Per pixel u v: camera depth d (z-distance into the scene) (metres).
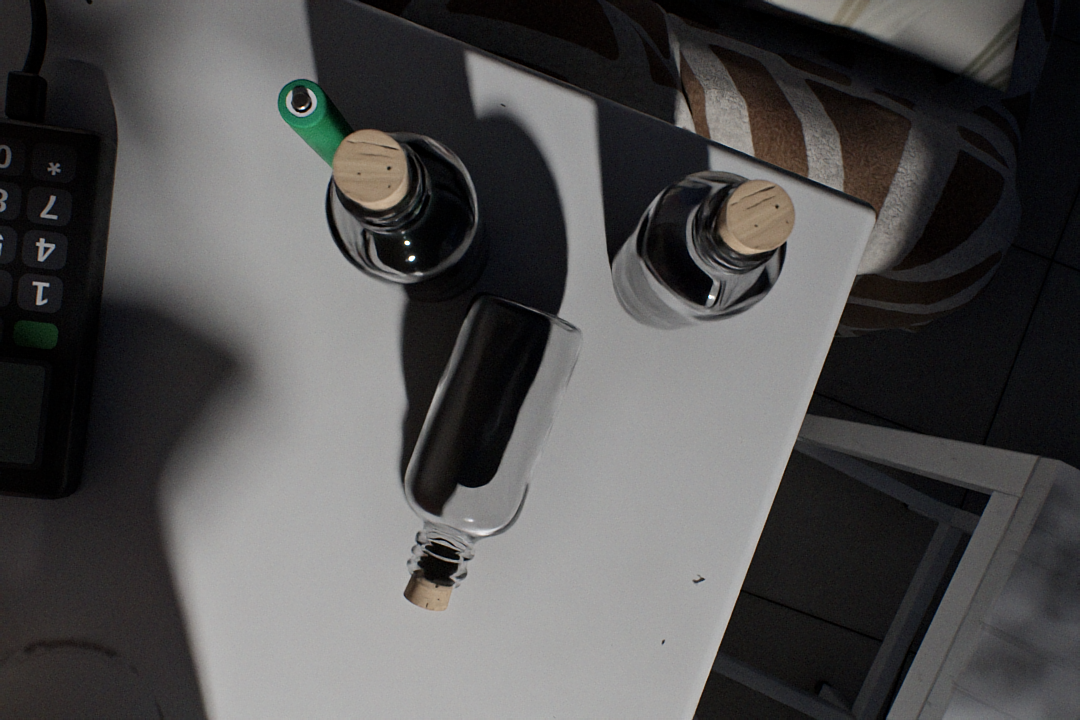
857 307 0.630
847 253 0.246
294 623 0.238
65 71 0.233
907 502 1.006
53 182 0.219
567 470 0.242
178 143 0.235
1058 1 0.726
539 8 0.449
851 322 0.675
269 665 0.238
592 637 0.243
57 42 0.233
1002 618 0.391
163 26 0.235
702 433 0.244
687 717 0.245
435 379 0.240
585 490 0.242
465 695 0.241
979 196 0.556
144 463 0.235
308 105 0.188
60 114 0.233
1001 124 0.667
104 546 0.235
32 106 0.224
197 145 0.235
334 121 0.198
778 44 0.672
